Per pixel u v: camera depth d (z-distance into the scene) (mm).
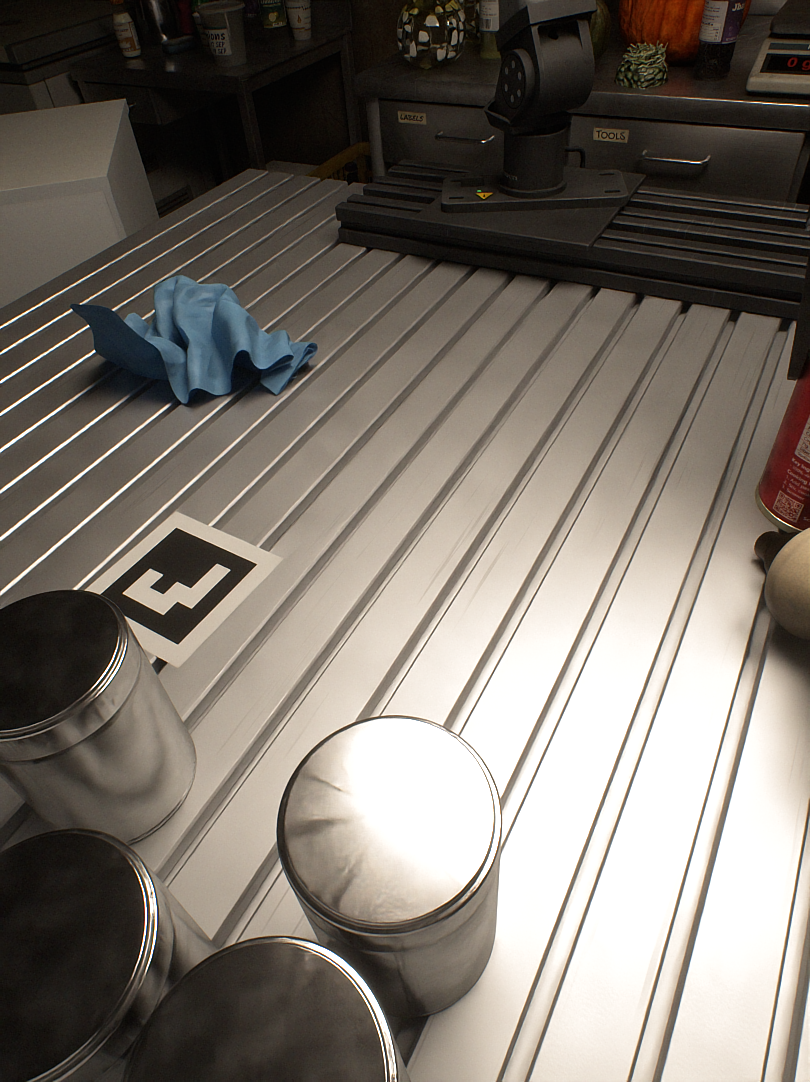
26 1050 200
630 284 689
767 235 670
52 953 217
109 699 291
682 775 354
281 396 610
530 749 382
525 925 312
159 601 457
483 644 417
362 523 495
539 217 719
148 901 228
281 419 587
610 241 684
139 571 477
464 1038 285
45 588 472
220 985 208
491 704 389
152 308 739
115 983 211
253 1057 196
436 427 583
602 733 373
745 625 414
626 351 623
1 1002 209
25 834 356
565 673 414
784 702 378
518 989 296
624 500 493
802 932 314
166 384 636
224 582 465
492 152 1543
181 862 353
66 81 2143
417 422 572
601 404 572
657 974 296
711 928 306
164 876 346
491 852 232
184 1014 204
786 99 1256
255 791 364
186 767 361
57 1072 198
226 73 1866
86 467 560
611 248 675
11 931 223
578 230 691
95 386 646
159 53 2087
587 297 704
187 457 560
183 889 332
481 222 720
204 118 2638
